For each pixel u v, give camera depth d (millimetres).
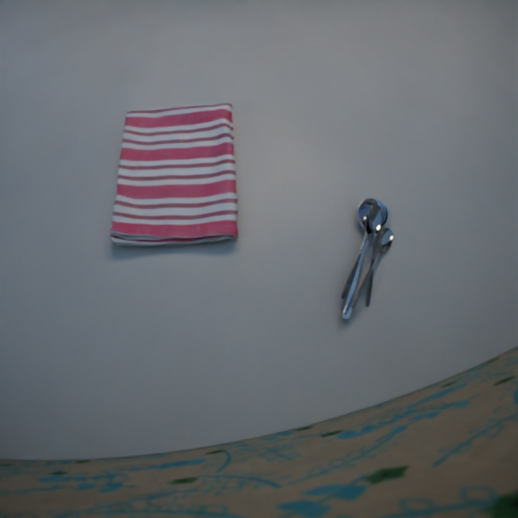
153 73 610
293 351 457
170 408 430
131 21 672
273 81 603
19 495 191
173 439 417
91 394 431
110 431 416
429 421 236
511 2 823
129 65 620
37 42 665
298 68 617
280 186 532
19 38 678
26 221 510
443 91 616
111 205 520
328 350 457
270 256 497
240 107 581
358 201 527
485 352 454
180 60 622
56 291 475
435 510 92
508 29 742
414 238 510
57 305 469
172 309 472
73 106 587
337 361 453
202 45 637
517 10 805
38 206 519
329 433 327
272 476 211
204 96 589
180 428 422
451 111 599
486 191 542
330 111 583
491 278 491
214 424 425
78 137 562
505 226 521
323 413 431
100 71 616
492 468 104
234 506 159
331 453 238
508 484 84
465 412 217
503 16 769
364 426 310
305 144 558
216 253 498
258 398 437
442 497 100
